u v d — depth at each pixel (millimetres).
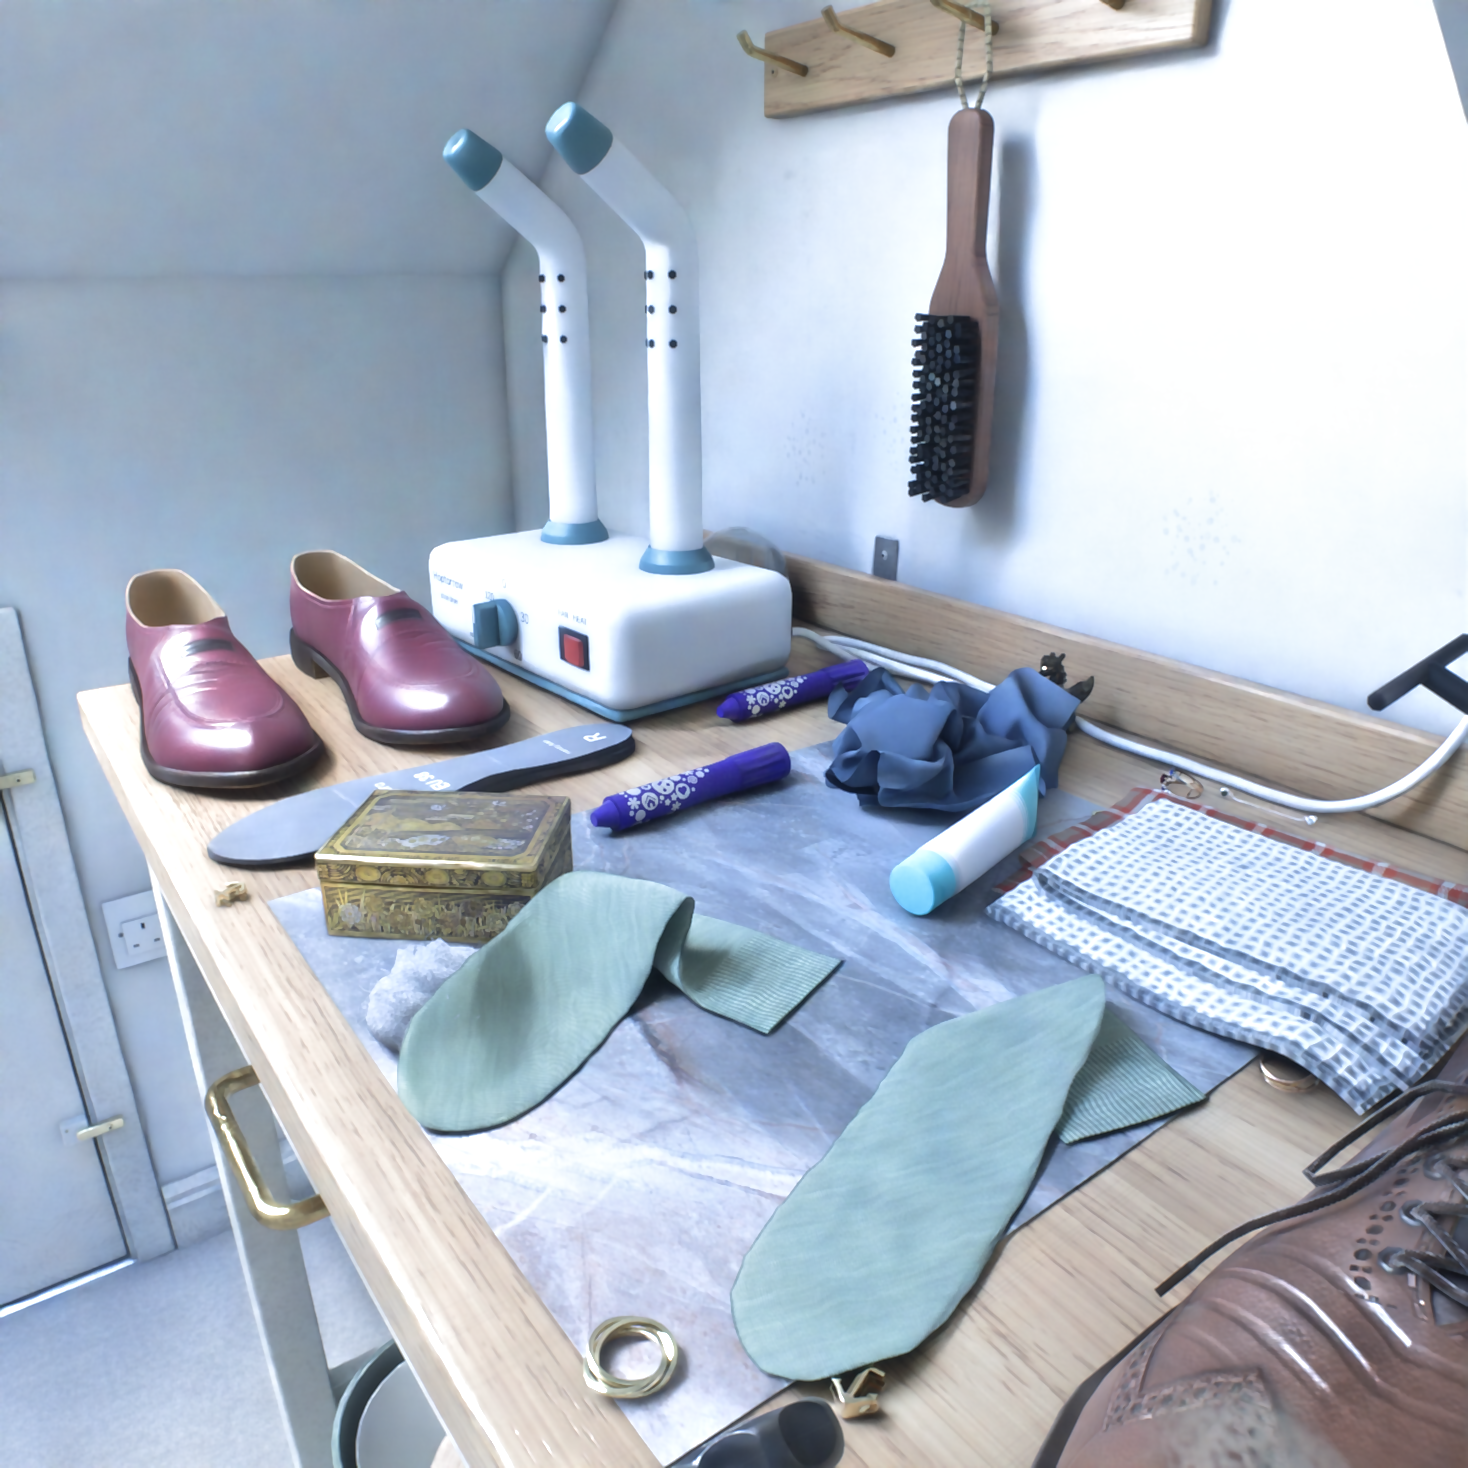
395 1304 297
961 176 673
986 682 760
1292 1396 209
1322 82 529
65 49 806
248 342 1124
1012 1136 341
